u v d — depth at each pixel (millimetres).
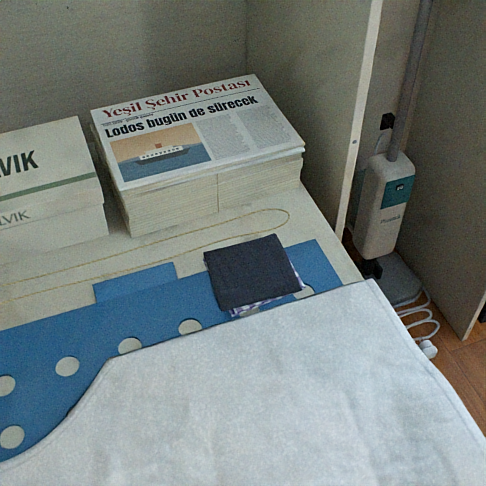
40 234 948
